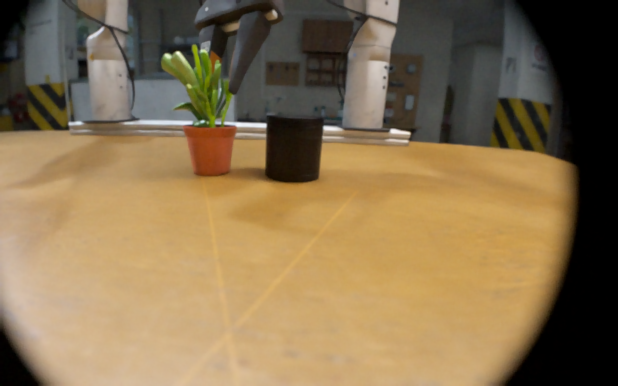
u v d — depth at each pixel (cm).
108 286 11.0
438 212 20.7
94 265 12.4
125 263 12.8
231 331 9.2
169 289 11.2
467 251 14.7
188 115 243.1
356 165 36.9
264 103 408.5
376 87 55.8
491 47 523.5
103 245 14.2
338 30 349.2
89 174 28.2
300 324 9.6
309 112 408.0
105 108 60.8
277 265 13.2
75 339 8.1
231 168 32.8
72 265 12.2
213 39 31.5
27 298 9.6
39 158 35.9
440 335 8.9
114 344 8.2
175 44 353.4
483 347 8.2
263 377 7.5
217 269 12.7
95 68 57.9
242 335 9.0
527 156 56.0
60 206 19.2
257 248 14.7
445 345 8.5
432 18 356.1
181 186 25.1
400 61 366.1
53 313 9.1
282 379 7.4
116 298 10.3
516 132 213.2
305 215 19.4
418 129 403.8
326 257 14.1
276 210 20.1
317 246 15.1
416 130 379.2
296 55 385.8
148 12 379.2
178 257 13.6
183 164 34.1
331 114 406.7
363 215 19.7
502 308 10.0
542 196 25.6
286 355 8.3
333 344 8.7
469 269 13.0
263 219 18.5
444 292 11.3
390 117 389.6
